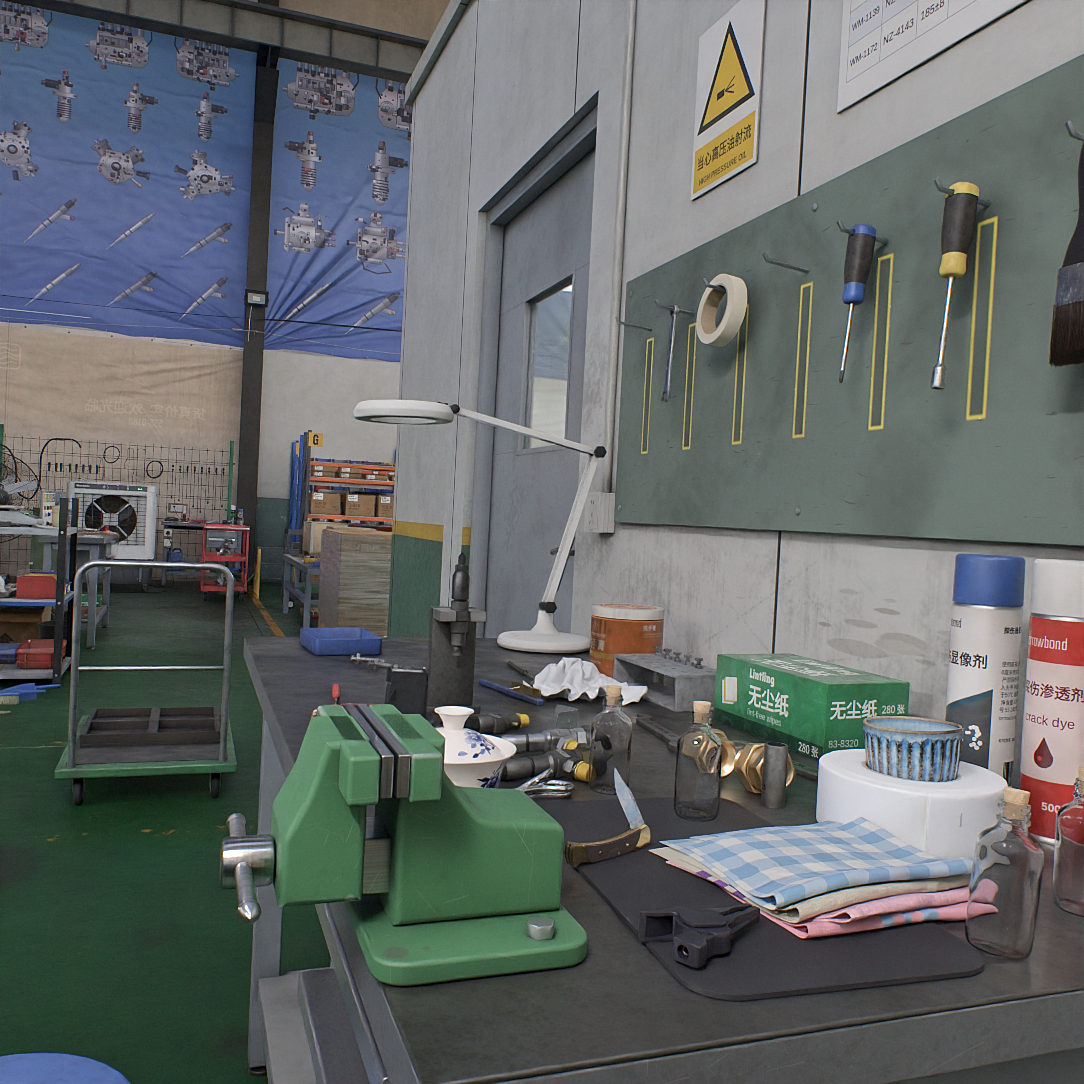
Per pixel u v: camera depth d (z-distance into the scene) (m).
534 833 0.596
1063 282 0.928
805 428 1.398
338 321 13.763
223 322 13.251
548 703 1.362
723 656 1.288
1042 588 0.851
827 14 1.419
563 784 0.913
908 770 0.826
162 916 2.549
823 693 1.096
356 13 13.758
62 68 12.456
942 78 1.191
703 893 0.675
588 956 0.577
